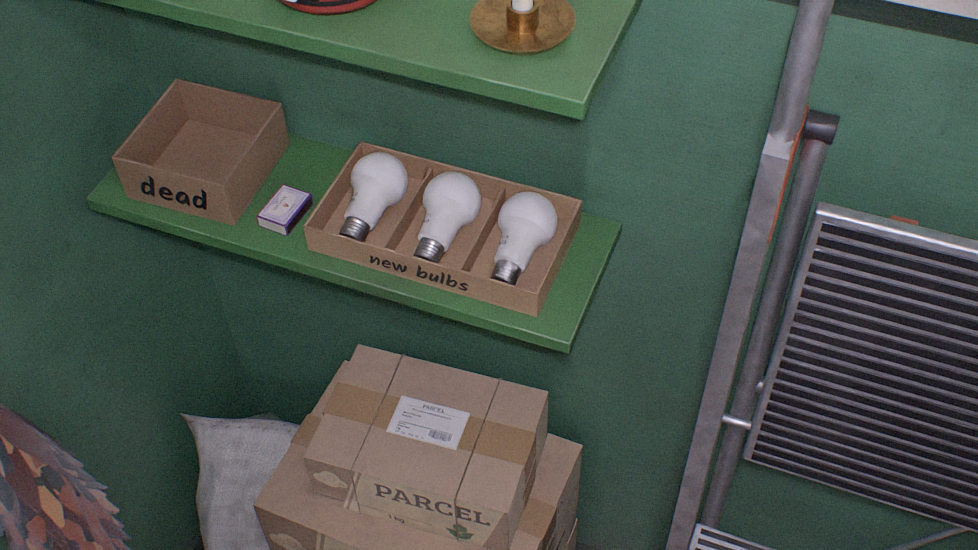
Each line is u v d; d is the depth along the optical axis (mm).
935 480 1065
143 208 1178
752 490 1433
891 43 883
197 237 1162
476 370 1470
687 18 938
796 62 848
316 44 882
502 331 1078
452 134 1153
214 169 1210
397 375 1400
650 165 1079
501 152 1145
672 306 1223
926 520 1337
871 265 941
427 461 1318
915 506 1096
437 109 1134
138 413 1463
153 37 1219
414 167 1180
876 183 991
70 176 1195
